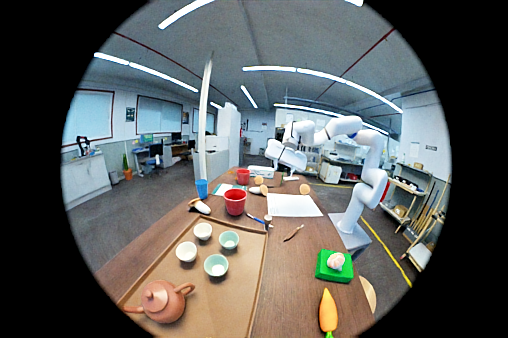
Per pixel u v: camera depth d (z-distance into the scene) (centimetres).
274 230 38.3
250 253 27.6
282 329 6.3
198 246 26.8
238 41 101.3
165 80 193.7
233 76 242.4
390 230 75.2
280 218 45.3
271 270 22.4
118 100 108.0
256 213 48.0
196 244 27.3
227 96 407.6
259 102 480.2
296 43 103.5
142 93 170.8
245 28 74.4
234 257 25.6
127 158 178.5
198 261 21.8
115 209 76.4
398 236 56.8
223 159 251.5
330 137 43.4
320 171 321.4
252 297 14.4
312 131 42.2
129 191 131.3
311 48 105.6
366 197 34.9
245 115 610.7
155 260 15.5
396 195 103.4
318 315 7.7
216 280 17.6
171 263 18.0
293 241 32.8
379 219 107.7
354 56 79.7
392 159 244.5
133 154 198.8
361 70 101.5
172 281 13.2
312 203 57.4
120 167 157.2
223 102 492.8
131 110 159.4
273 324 7.7
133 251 14.7
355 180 260.1
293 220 44.0
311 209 51.7
